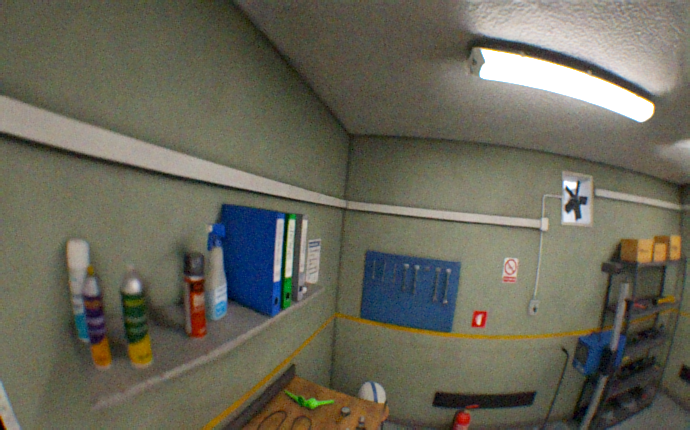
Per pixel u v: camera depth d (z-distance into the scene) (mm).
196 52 603
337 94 1517
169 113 546
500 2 584
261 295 739
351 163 2298
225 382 776
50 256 168
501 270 1826
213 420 655
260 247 753
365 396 1483
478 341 1814
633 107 551
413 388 1928
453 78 1130
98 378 161
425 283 1991
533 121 1323
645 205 1266
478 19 698
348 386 2105
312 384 1315
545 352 1581
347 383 2111
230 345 510
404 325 2004
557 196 1695
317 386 1304
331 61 1148
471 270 1907
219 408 708
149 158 466
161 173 542
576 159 1660
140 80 419
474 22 719
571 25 511
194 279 469
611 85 585
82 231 276
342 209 2249
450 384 1834
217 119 757
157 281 522
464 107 1414
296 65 1197
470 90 1201
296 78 1273
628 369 957
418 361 1949
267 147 1087
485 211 1917
